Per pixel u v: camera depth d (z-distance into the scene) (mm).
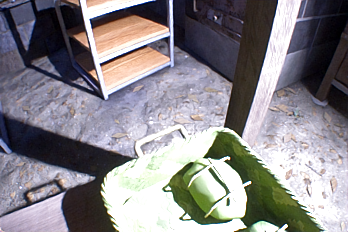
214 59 1268
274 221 350
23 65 1389
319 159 807
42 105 1079
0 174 764
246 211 368
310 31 952
